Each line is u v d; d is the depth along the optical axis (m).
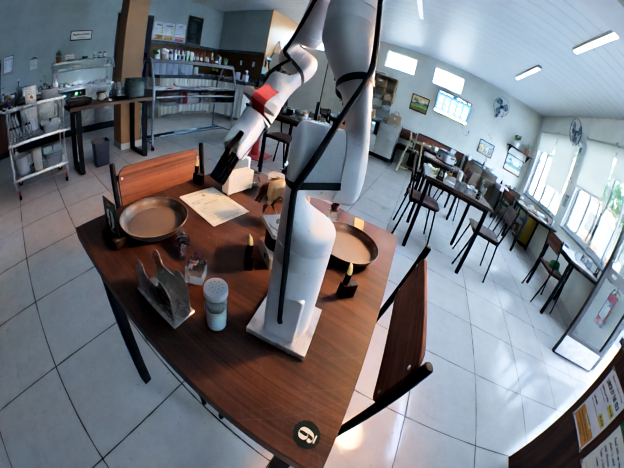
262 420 0.307
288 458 0.269
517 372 1.286
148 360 0.962
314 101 7.029
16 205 1.332
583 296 1.741
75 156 2.243
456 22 2.618
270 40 5.499
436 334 1.552
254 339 0.424
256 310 0.481
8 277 0.822
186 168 0.952
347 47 0.285
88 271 1.218
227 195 0.853
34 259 1.055
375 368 1.257
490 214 4.864
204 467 0.675
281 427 0.305
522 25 1.596
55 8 1.870
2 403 0.334
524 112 4.194
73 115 2.012
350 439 0.904
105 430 0.613
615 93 0.928
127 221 0.578
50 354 0.707
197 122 5.127
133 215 0.609
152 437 0.691
